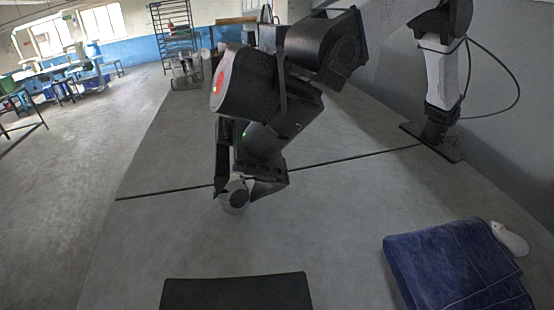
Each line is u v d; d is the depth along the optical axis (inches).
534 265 8.04
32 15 156.58
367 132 21.47
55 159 70.02
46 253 36.88
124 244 11.13
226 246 11.43
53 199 51.72
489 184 14.12
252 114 7.47
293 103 7.95
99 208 50.16
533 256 8.49
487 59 18.78
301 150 19.03
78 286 32.19
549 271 7.46
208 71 44.77
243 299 8.86
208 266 10.38
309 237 11.83
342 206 13.62
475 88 21.25
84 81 145.03
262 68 6.90
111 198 53.50
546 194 14.22
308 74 7.41
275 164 11.10
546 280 7.13
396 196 14.03
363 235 11.68
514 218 11.03
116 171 63.66
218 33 241.22
